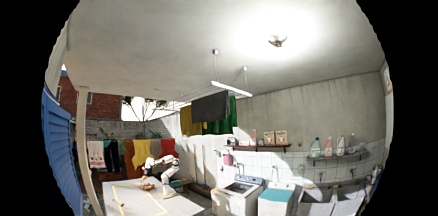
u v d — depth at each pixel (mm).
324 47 812
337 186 1198
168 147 3763
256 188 1943
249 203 1709
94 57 722
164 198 1685
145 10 489
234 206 1748
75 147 3419
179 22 642
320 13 466
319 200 1325
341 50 772
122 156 5675
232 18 642
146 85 1594
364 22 241
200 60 1129
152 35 710
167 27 667
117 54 807
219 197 1976
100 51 686
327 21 508
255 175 2341
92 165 1809
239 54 1057
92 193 972
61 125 298
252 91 2235
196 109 1335
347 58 867
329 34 629
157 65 1124
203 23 675
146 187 1936
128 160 3100
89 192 935
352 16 313
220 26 711
